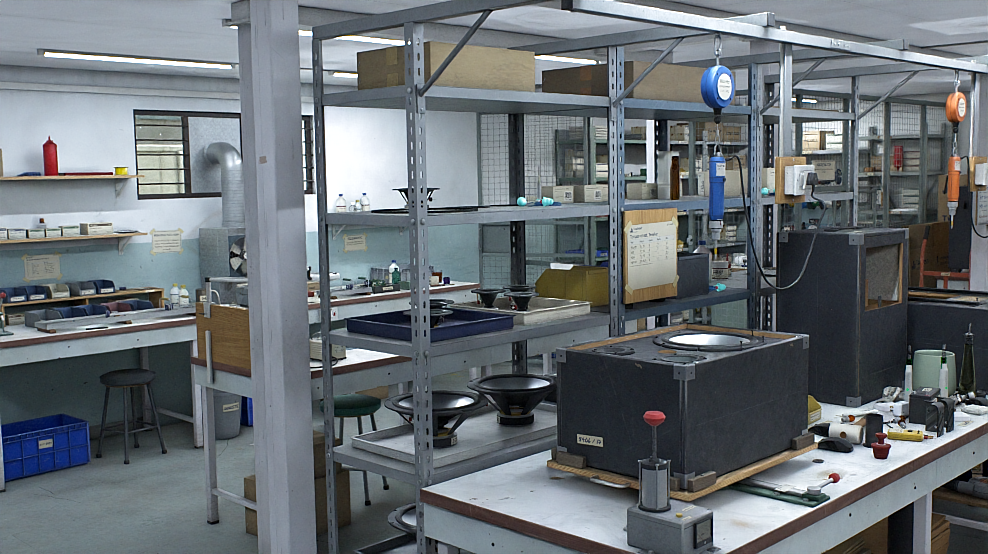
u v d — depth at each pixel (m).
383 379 4.720
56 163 6.127
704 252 4.202
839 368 3.599
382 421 6.887
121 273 6.618
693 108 3.579
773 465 2.725
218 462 5.960
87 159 6.420
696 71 3.610
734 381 2.602
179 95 6.819
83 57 5.498
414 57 2.664
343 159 7.819
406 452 2.910
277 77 2.900
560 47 3.365
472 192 8.806
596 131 9.306
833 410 3.539
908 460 2.920
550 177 8.566
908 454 2.981
